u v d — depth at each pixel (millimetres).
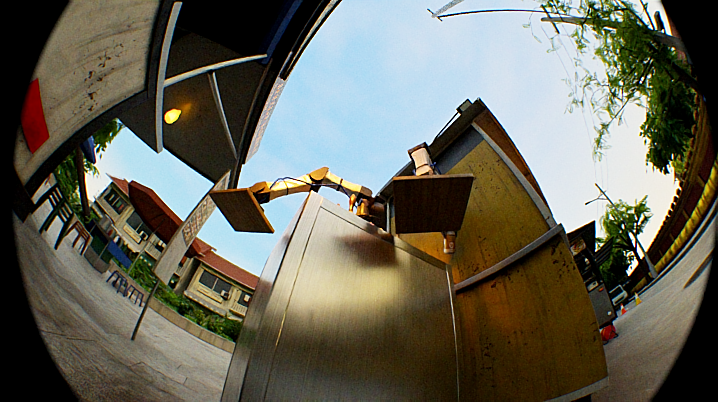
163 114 1475
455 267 827
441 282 617
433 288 574
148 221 3286
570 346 244
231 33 1007
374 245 543
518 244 610
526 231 603
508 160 820
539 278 467
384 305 433
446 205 523
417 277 564
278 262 384
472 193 967
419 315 471
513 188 746
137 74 265
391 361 339
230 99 1398
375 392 271
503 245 669
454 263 845
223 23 935
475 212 890
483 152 1026
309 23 1049
